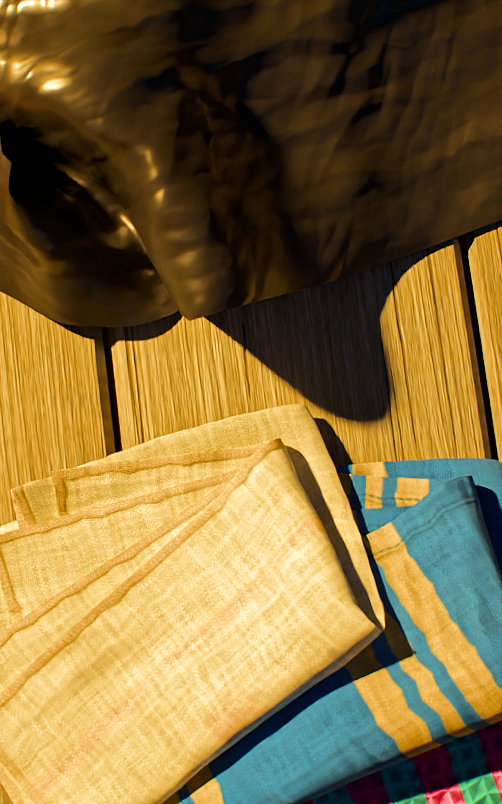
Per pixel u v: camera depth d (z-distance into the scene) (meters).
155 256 0.471
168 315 0.506
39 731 0.481
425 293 0.512
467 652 0.449
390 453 0.503
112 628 0.483
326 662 0.448
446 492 0.472
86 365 0.506
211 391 0.505
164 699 0.466
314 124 0.503
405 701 0.446
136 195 0.469
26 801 0.478
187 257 0.462
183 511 0.488
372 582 0.466
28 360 0.506
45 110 0.472
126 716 0.472
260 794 0.450
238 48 0.493
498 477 0.490
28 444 0.501
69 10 0.476
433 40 0.519
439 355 0.508
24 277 0.500
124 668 0.478
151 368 0.506
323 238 0.496
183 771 0.459
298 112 0.501
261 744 0.456
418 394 0.506
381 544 0.477
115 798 0.468
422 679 0.449
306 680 0.449
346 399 0.505
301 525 0.467
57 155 0.503
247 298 0.469
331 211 0.499
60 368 0.505
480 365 0.521
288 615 0.456
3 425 0.502
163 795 0.465
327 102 0.503
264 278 0.477
